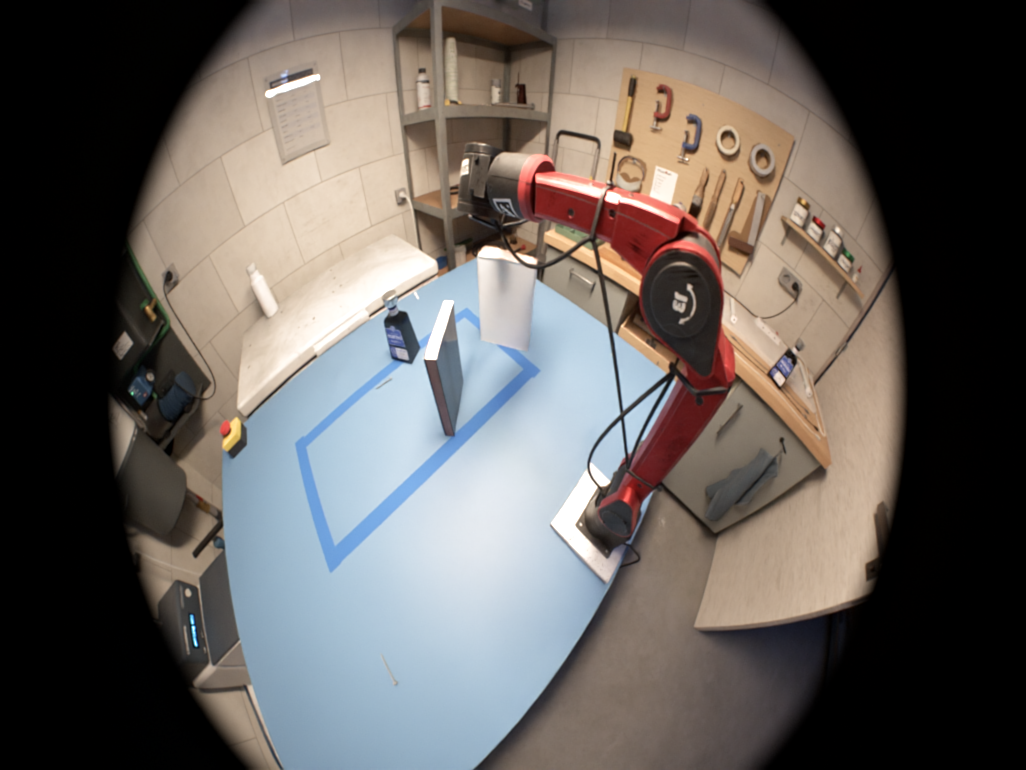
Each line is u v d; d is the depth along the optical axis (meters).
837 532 0.281
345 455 0.488
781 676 0.452
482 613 0.343
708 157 0.699
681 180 0.856
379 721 0.214
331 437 0.510
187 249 0.391
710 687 0.601
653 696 0.656
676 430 0.192
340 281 0.892
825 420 0.513
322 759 0.140
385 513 0.427
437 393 0.433
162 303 0.345
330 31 0.427
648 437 0.251
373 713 0.220
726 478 0.828
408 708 0.238
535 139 1.348
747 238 0.726
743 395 0.666
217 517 0.685
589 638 0.863
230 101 0.288
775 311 0.754
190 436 0.604
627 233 0.149
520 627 0.332
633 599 0.948
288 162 0.633
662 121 0.766
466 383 0.623
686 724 0.526
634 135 0.905
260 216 0.640
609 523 0.318
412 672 0.274
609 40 0.697
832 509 0.339
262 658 0.205
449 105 0.754
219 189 0.425
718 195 0.750
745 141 0.528
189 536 0.450
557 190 0.176
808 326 0.616
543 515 0.446
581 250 0.960
